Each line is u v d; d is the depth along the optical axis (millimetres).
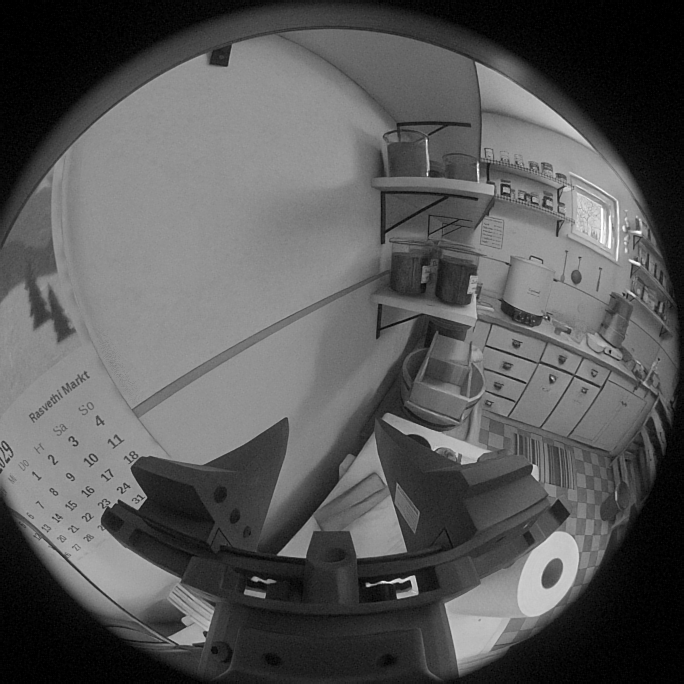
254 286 238
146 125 62
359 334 525
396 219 537
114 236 97
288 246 260
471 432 680
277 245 245
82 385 98
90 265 88
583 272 758
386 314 660
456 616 111
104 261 98
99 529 87
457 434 733
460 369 651
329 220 308
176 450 196
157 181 105
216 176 147
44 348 62
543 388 1007
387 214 478
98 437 111
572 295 914
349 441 737
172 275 155
